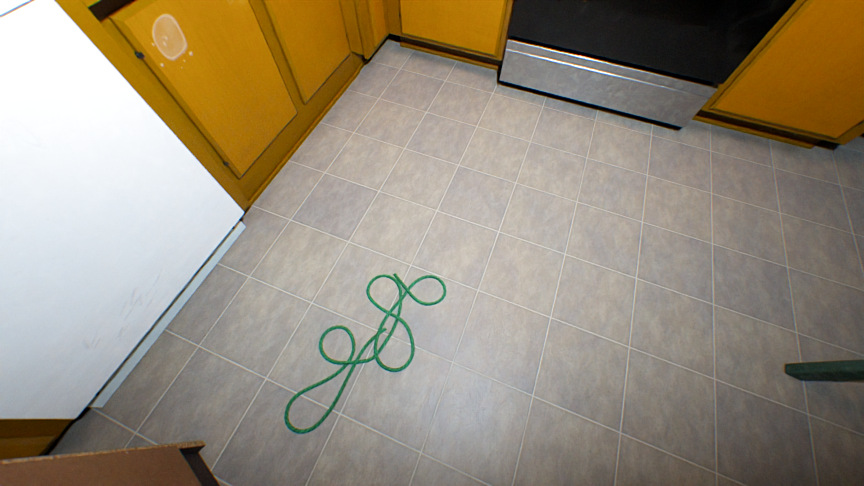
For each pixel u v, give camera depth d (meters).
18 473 0.432
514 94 1.453
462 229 1.112
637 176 1.232
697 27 0.999
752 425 0.838
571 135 1.333
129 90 0.609
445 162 1.256
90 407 0.842
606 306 0.986
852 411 0.856
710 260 1.065
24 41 0.471
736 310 0.984
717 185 1.215
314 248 1.071
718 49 1.023
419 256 1.061
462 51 1.427
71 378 0.681
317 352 0.913
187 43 0.768
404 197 1.174
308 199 1.165
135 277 0.737
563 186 1.206
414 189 1.192
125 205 0.668
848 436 0.828
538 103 1.425
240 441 0.809
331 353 0.912
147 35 0.690
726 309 0.985
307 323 0.952
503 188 1.198
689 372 0.898
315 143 1.297
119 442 0.806
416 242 1.086
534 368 0.899
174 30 0.734
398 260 1.053
